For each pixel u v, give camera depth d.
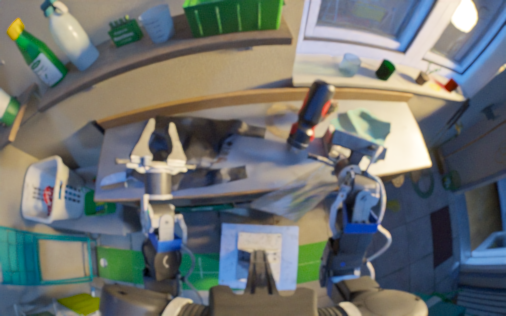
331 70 0.589
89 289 1.037
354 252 0.278
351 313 0.134
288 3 0.325
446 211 1.210
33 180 0.683
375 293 0.169
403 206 1.281
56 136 0.635
